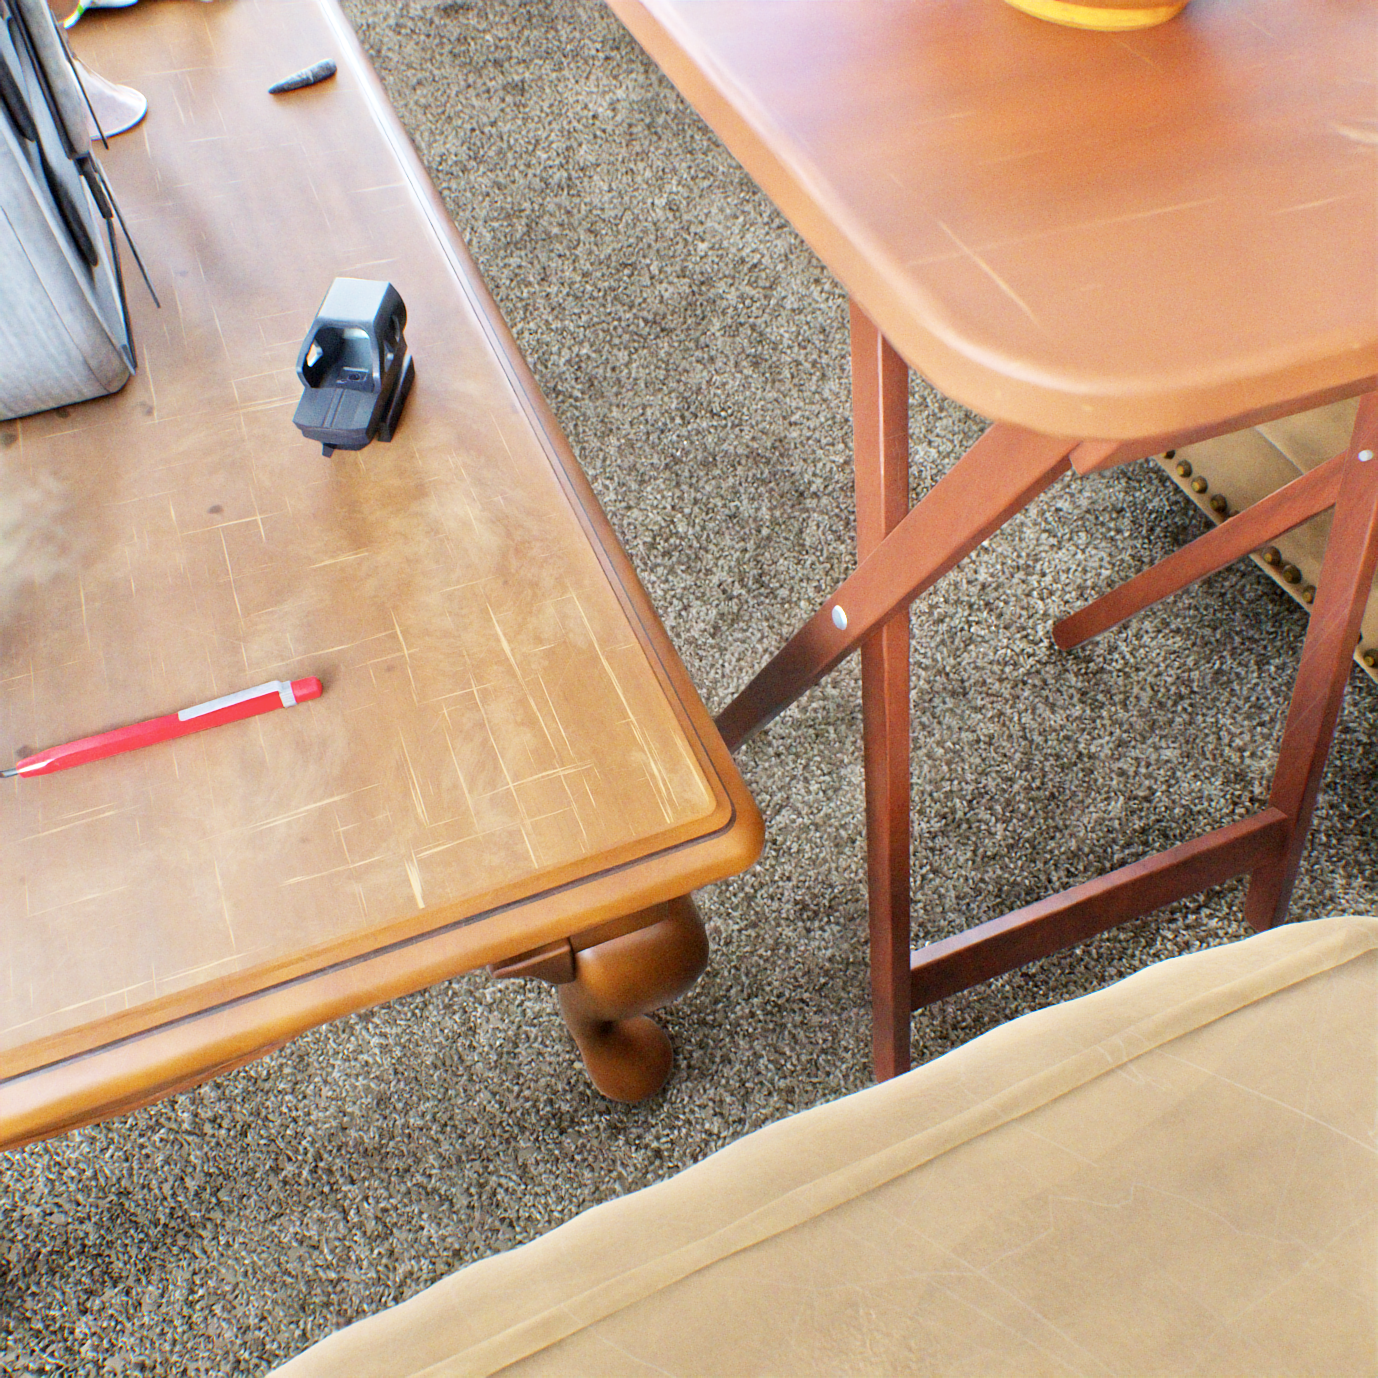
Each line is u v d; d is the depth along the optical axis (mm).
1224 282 197
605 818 420
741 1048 758
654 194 1397
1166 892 739
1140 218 209
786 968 794
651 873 416
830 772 892
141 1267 672
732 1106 735
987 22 257
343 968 388
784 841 860
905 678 548
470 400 561
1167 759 912
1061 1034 356
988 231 204
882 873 623
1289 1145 306
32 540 494
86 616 470
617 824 419
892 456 482
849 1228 305
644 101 1529
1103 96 237
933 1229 300
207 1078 476
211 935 387
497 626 474
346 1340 312
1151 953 809
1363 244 206
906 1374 273
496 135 1466
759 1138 351
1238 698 955
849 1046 761
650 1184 710
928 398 1174
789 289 1281
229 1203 695
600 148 1454
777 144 223
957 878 845
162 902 394
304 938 388
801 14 256
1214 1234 292
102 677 451
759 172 232
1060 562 1039
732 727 754
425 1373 284
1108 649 979
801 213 221
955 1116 333
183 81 743
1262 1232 290
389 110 746
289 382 564
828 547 1044
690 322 1241
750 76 237
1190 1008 346
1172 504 1089
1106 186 215
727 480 1090
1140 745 917
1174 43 253
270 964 382
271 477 523
